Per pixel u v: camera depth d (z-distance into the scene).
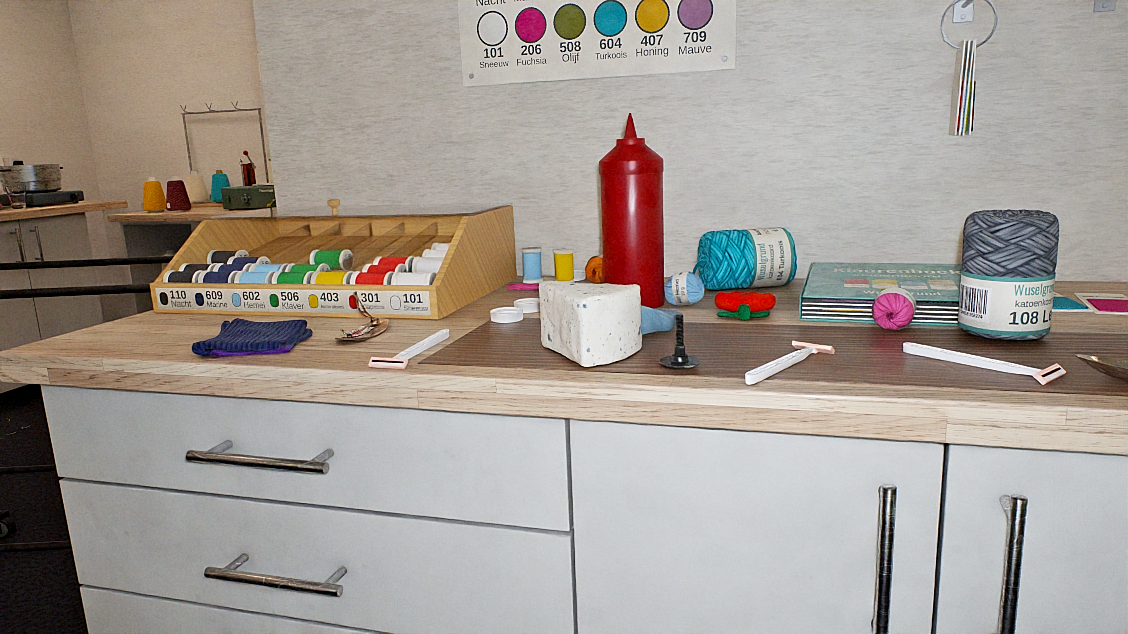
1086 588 0.647
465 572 0.822
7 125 4.032
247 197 3.788
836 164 1.118
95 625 1.006
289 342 0.879
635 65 1.163
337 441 0.833
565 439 0.755
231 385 0.819
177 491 0.920
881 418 0.635
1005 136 1.050
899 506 0.677
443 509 0.813
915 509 0.673
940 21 1.042
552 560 0.789
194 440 0.890
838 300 0.896
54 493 2.606
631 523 0.754
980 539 0.663
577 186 1.234
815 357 0.748
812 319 0.897
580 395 0.707
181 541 0.930
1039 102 1.030
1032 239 0.735
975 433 0.617
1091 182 1.033
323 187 1.365
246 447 0.870
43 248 3.620
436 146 1.287
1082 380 0.650
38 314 3.605
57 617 1.894
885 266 1.063
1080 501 0.634
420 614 0.852
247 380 0.812
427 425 0.796
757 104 1.131
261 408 0.852
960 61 0.998
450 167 1.288
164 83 4.274
